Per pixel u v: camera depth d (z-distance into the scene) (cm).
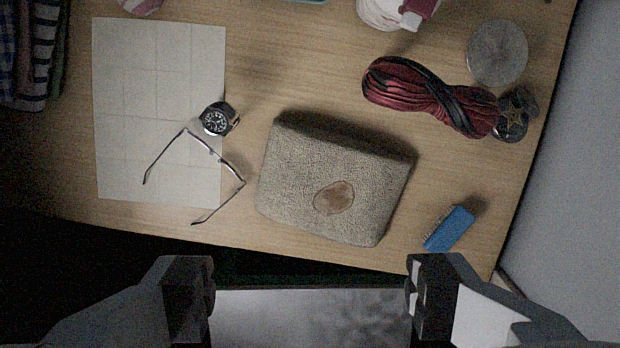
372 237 59.5
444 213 61.5
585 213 47.7
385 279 70.2
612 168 44.2
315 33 53.9
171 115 57.6
